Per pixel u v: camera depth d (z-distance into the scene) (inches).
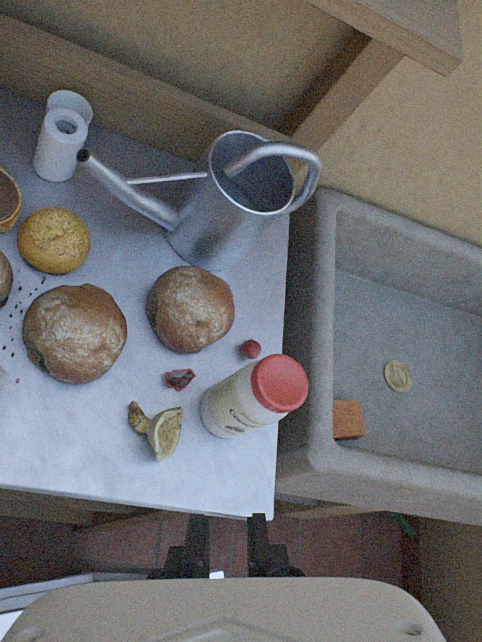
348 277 40.82
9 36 23.46
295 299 32.69
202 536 7.97
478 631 55.05
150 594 5.49
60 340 21.06
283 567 7.18
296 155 23.31
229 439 25.05
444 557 61.15
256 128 27.49
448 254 37.74
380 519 66.89
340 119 27.24
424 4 17.35
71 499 34.26
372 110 29.32
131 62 27.74
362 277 41.17
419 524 65.17
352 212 34.70
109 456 22.49
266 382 20.82
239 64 27.37
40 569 49.54
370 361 38.97
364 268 40.06
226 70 27.74
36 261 23.18
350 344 38.71
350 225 35.56
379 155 32.21
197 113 26.52
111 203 26.56
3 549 48.83
